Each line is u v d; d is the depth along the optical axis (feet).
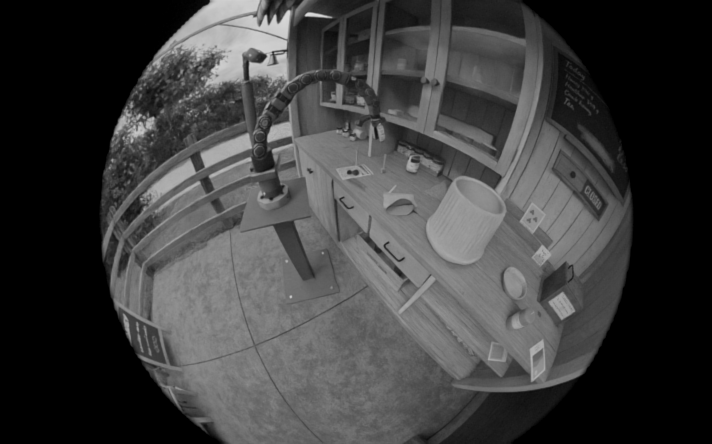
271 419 1.155
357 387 2.287
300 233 5.302
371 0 1.300
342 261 4.693
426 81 1.482
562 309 0.741
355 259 4.322
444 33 0.909
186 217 5.168
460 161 2.674
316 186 4.305
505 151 1.234
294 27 1.844
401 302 3.525
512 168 1.284
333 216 4.034
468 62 1.499
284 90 1.358
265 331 2.944
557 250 1.404
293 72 2.901
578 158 0.725
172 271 3.084
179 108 7.229
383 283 3.871
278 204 2.197
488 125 1.905
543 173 1.407
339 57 2.476
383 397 2.103
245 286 3.690
